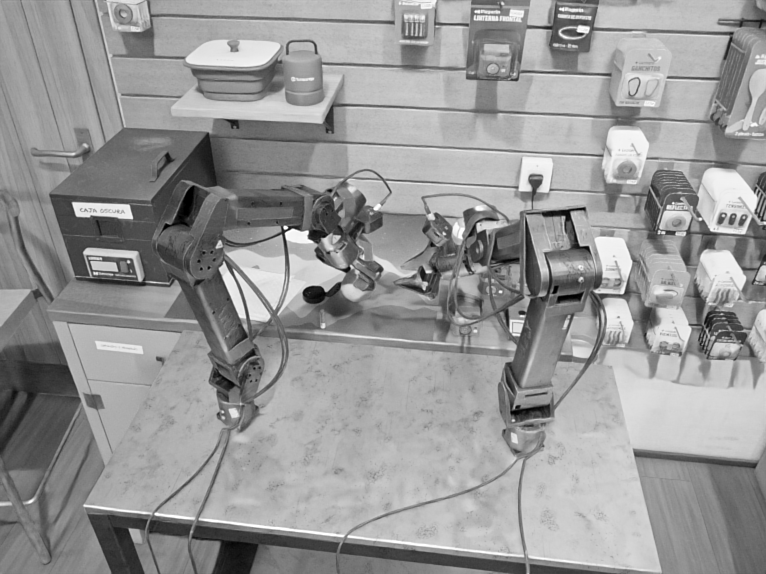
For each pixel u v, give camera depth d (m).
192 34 1.587
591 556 0.938
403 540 0.960
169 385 1.221
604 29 1.471
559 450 1.095
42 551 1.874
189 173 1.584
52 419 2.365
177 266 0.908
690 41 1.451
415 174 1.722
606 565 0.927
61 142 1.830
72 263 1.518
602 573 0.940
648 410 2.111
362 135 1.679
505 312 1.444
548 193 1.703
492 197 1.731
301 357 1.283
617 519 0.987
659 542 1.961
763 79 1.333
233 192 0.962
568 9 1.394
